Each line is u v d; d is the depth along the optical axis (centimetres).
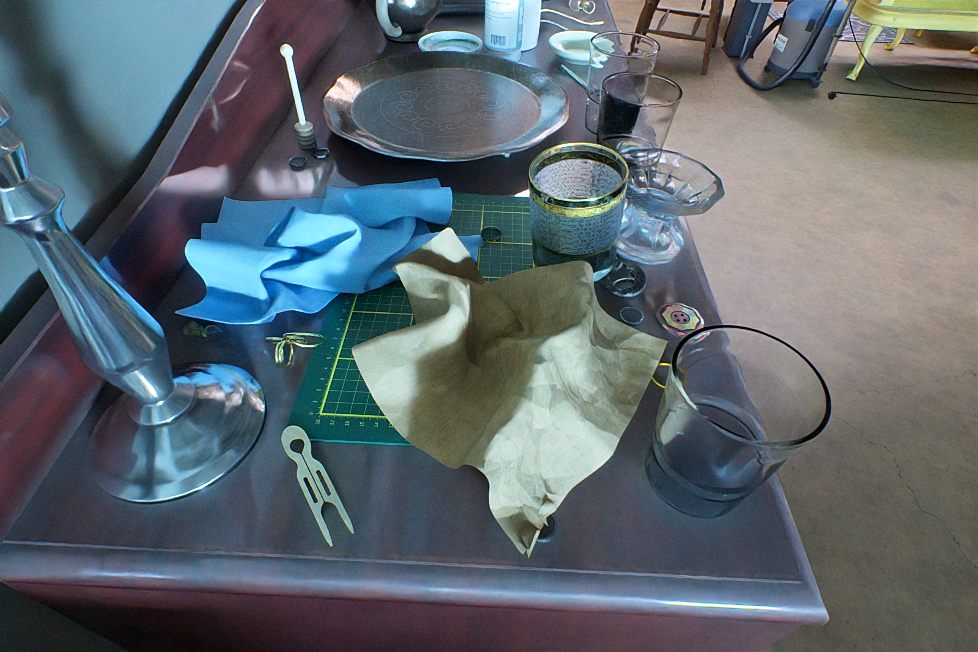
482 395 37.9
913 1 283.6
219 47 54.5
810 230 210.7
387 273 45.5
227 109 53.4
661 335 43.5
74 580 30.9
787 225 212.6
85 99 41.2
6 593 36.4
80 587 33.3
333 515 32.5
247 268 41.5
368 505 33.0
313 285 44.2
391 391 36.9
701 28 370.7
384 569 30.8
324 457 35.1
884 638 111.8
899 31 340.7
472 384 39.0
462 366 37.9
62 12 38.7
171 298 44.9
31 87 36.5
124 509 32.4
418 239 48.3
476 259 48.6
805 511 130.6
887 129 272.5
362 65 72.6
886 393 156.1
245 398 36.7
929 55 346.4
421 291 38.1
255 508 32.6
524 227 52.5
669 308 45.0
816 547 124.6
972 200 228.8
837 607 115.7
